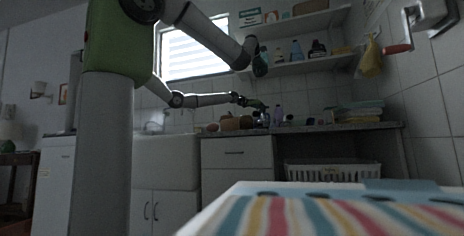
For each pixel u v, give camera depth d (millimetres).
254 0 1742
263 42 1663
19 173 2431
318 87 1471
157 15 553
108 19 520
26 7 2526
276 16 1504
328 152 1379
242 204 227
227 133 1042
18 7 2522
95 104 538
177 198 1117
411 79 752
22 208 1962
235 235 152
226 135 1042
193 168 1102
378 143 1005
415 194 261
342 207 206
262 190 310
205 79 1792
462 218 171
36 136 2429
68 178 1264
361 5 1130
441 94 622
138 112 1977
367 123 847
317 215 187
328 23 1436
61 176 1286
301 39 1565
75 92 2168
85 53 607
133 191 1218
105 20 515
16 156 1975
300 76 1524
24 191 2358
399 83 826
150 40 596
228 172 1035
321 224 167
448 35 580
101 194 510
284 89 1549
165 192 1146
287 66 1367
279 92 1559
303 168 972
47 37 2626
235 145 1043
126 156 574
